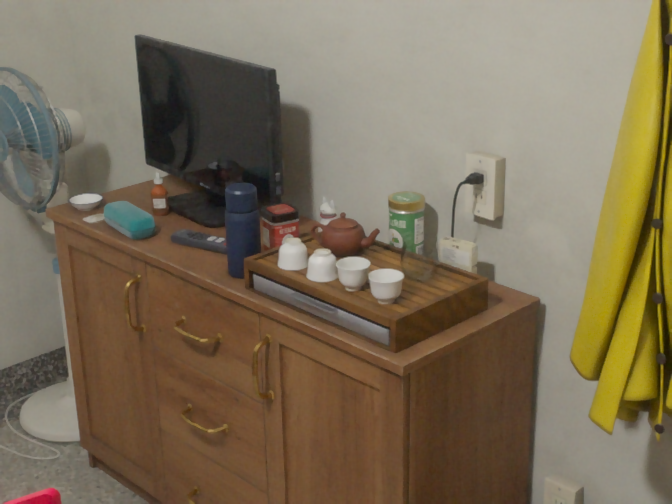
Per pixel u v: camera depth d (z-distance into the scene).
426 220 2.387
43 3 3.142
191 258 2.413
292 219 2.361
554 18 2.010
